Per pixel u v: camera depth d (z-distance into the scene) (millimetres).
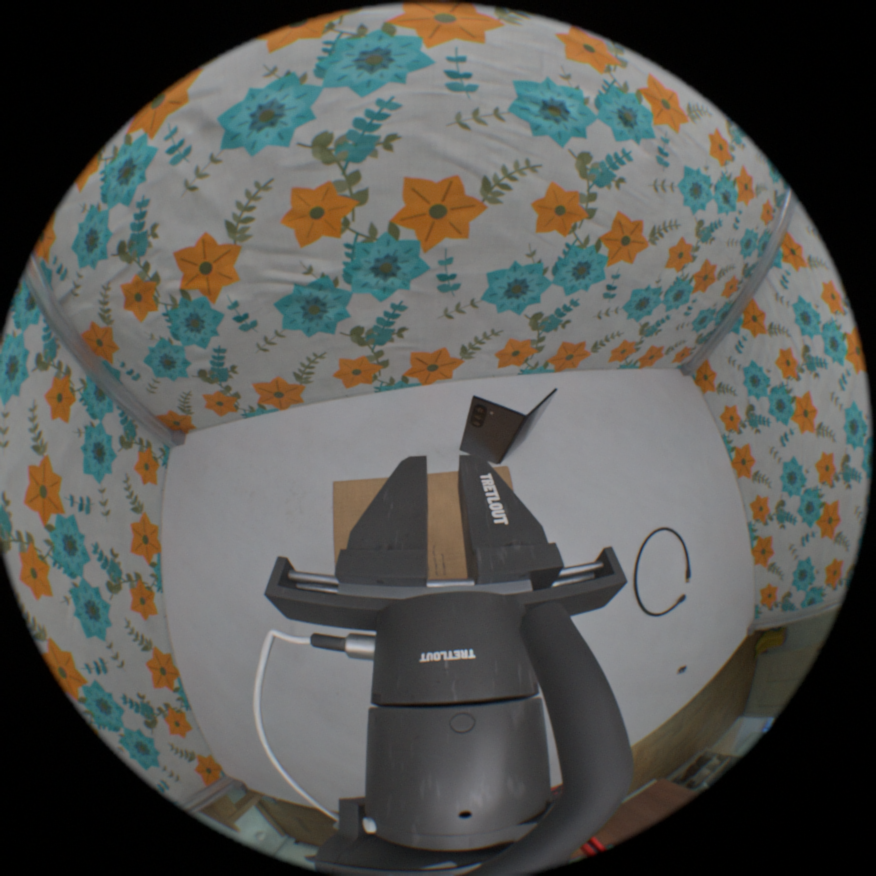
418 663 62
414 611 77
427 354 473
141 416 358
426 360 487
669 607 349
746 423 412
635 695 270
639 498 454
